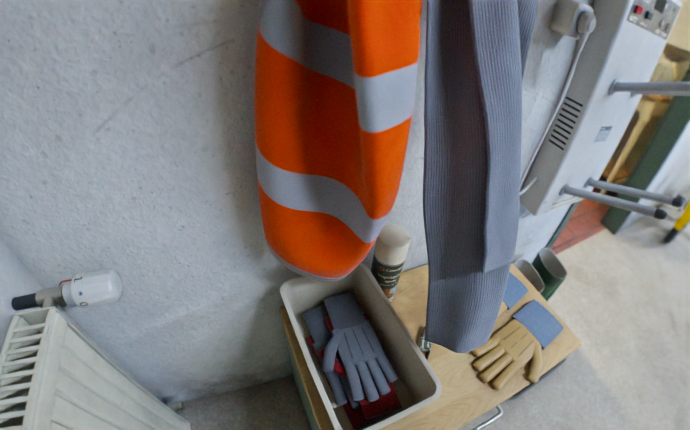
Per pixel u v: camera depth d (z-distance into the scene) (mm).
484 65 285
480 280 386
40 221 351
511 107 300
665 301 1229
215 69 342
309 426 845
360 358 536
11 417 207
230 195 463
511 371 552
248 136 415
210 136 393
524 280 763
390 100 260
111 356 588
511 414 875
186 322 610
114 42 273
